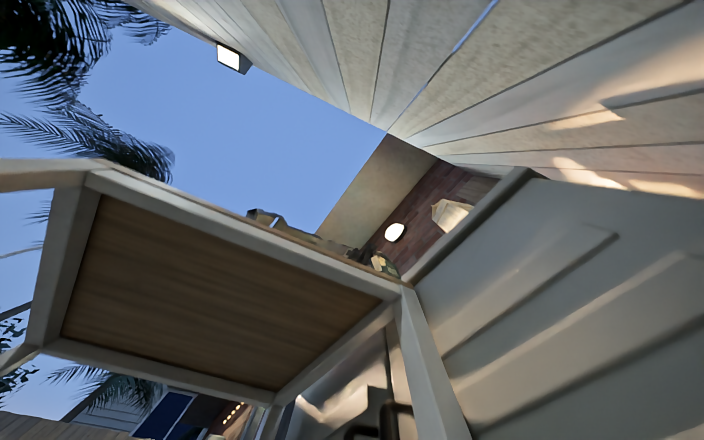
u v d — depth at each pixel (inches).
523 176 11.55
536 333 6.91
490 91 13.44
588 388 5.29
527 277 8.15
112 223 11.61
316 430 13.80
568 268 7.19
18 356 13.74
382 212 90.17
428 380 7.60
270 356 16.53
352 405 12.28
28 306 153.79
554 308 6.91
